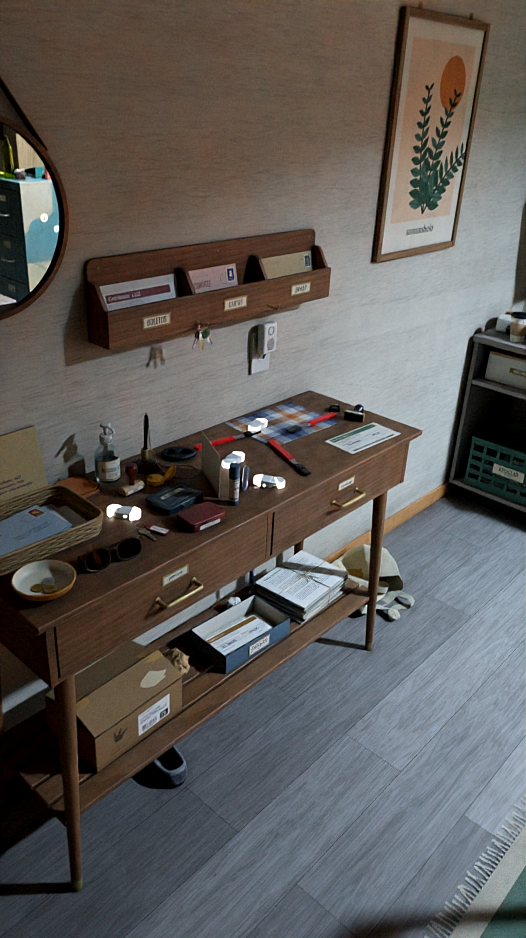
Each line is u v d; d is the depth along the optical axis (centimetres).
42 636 131.7
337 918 164.5
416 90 221.2
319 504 185.6
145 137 157.8
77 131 145.7
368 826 185.7
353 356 247.4
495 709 223.8
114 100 149.4
